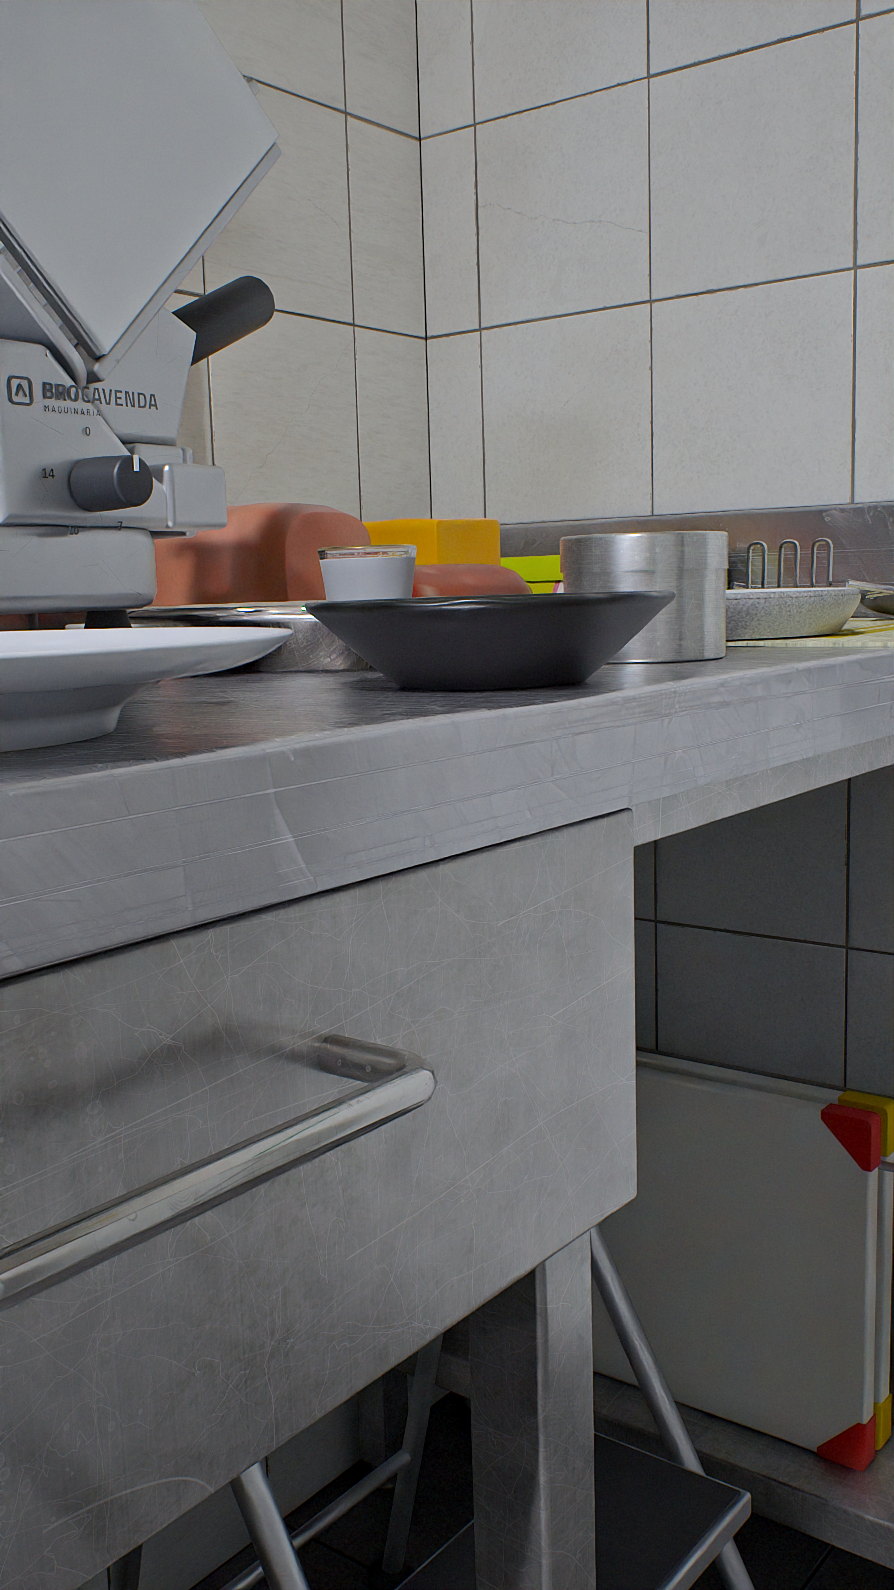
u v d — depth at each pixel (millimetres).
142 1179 375
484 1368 595
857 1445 1180
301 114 1336
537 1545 591
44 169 583
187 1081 385
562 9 1353
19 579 590
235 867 378
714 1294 1247
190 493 657
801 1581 1340
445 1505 1467
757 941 1362
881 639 814
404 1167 464
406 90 1452
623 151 1335
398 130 1447
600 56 1336
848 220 1216
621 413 1374
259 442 1322
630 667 664
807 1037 1344
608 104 1337
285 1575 853
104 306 612
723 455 1315
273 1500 867
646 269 1337
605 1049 562
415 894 459
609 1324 1322
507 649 524
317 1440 1486
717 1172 1228
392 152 1441
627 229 1343
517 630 516
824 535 1246
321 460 1390
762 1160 1199
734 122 1265
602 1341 1329
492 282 1444
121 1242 311
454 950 478
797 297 1252
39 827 327
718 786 676
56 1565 361
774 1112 1186
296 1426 431
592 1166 560
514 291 1429
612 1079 568
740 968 1377
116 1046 365
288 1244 422
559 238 1389
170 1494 391
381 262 1440
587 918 544
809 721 667
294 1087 419
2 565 583
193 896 366
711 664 669
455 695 527
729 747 603
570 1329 590
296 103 1330
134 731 425
